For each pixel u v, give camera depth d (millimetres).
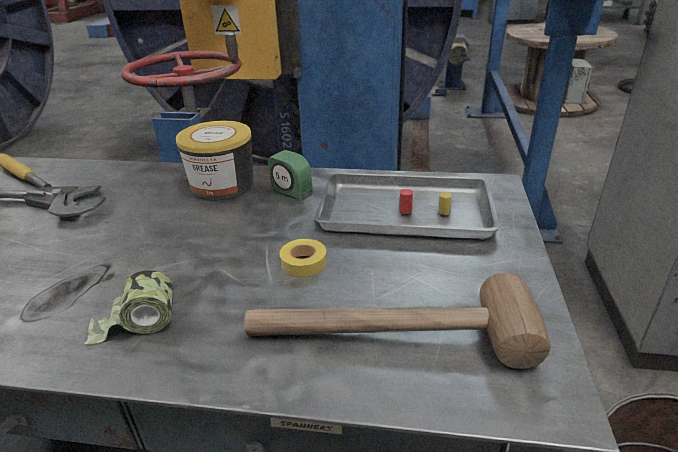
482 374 504
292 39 1724
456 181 828
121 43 2304
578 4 1738
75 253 714
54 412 595
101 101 4137
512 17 6317
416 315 531
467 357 524
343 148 1941
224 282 646
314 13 1683
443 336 551
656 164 1476
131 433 600
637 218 1579
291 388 496
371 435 528
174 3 2177
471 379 499
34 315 601
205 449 590
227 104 2404
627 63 4633
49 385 509
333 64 1768
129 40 2361
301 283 639
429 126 3417
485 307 536
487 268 653
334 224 725
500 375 502
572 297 1868
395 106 1818
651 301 1461
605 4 6089
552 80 1863
